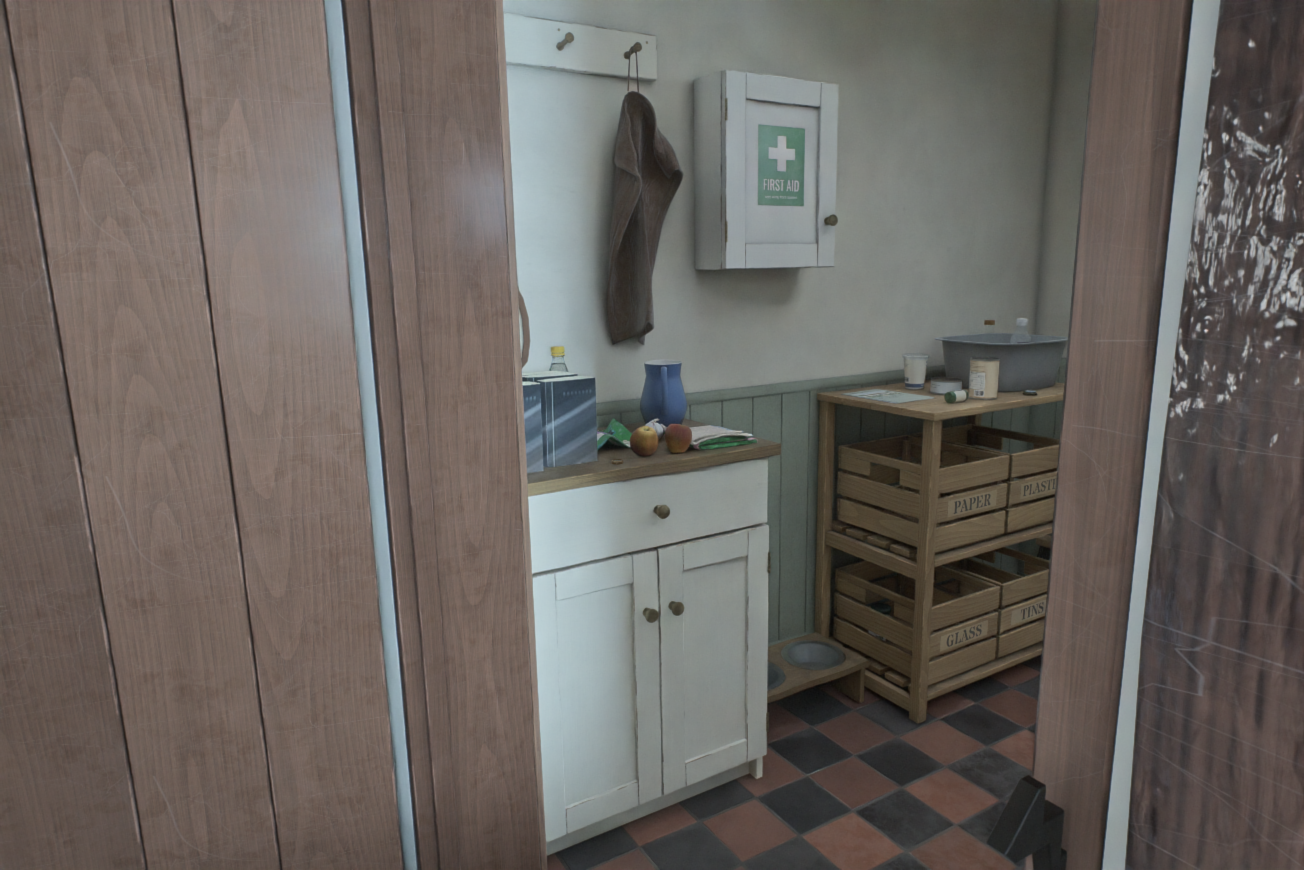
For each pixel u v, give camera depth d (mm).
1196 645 240
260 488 1089
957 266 2674
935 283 2633
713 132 2012
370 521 1143
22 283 969
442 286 1172
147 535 1060
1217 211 222
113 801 1109
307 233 1049
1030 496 2389
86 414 1014
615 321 2036
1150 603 251
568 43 1853
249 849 1176
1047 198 2840
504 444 1260
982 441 2735
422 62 1108
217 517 1080
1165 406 245
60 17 932
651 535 1716
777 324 2326
